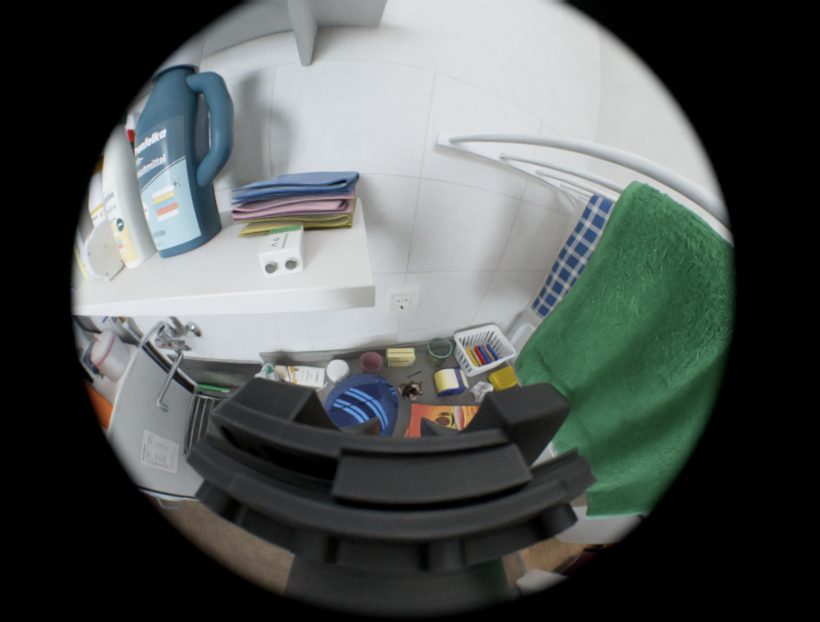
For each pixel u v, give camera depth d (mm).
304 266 114
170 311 73
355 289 105
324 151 231
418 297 460
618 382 89
